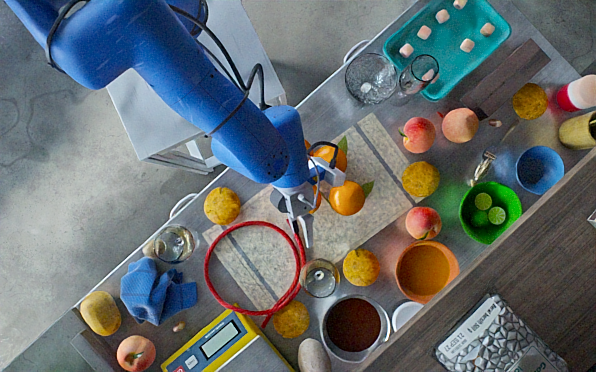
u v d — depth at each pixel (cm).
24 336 178.8
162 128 106.1
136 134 106.0
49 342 96.1
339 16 184.3
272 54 183.5
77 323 96.3
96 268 180.0
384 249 99.2
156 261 98.9
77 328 96.2
